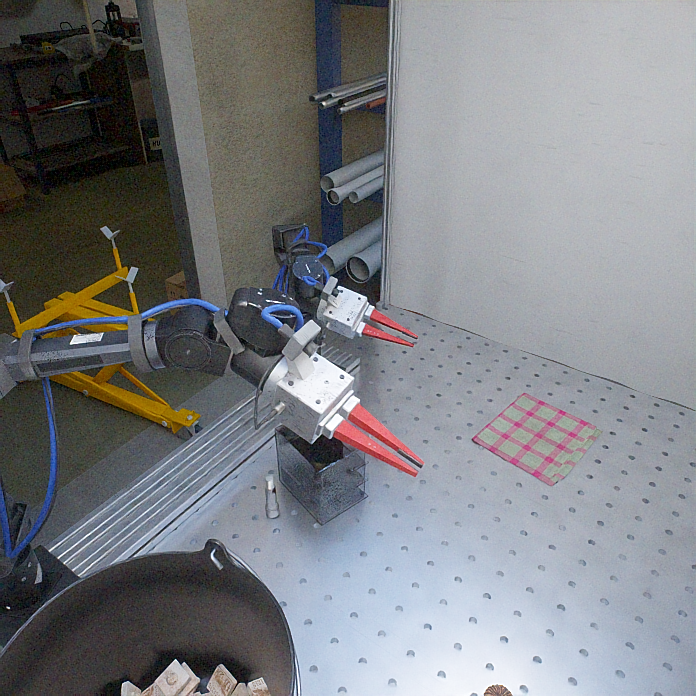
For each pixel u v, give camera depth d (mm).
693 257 1217
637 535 1086
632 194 1232
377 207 3217
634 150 1194
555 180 1307
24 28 4493
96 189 4616
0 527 842
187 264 2543
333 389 689
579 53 1171
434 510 1137
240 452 1200
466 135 1379
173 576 809
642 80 1134
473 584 1005
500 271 1486
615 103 1178
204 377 2693
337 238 2819
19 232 3970
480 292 1552
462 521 1110
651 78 1124
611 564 1037
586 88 1193
